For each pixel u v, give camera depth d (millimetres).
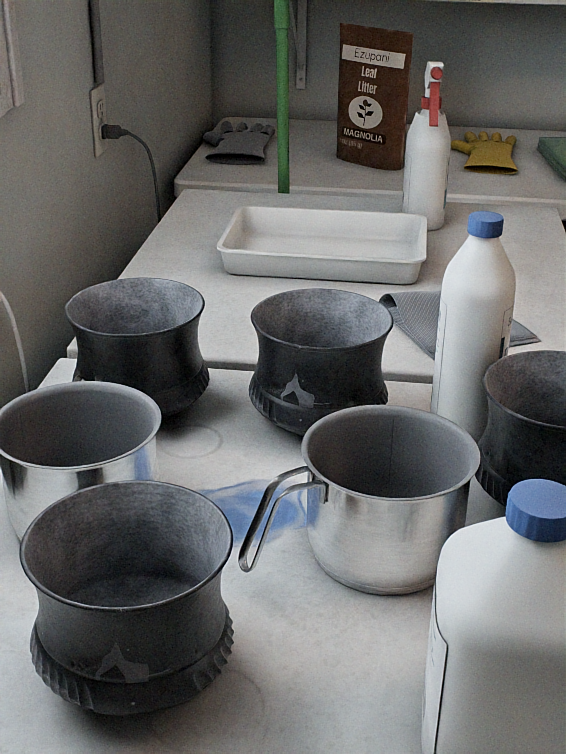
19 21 1338
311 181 2139
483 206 1781
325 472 921
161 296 1126
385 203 1790
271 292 1427
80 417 967
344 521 820
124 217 1912
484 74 2541
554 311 1378
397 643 798
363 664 777
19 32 1341
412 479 944
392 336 1302
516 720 619
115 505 766
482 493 986
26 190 1410
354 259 1430
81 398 957
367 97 2189
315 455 893
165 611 654
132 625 654
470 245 964
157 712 732
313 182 2133
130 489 767
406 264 1429
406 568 828
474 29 2493
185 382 1061
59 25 1489
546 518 591
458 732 637
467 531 663
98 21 1622
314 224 1622
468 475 820
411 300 1336
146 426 938
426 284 1458
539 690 605
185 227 1667
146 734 713
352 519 814
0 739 707
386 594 849
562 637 589
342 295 1100
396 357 1248
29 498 852
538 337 1303
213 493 982
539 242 1620
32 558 698
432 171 1609
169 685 685
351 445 928
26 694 746
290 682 760
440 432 902
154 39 2032
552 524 592
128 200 1931
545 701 609
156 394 1044
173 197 2300
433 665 643
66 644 678
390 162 2209
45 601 672
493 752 636
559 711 612
